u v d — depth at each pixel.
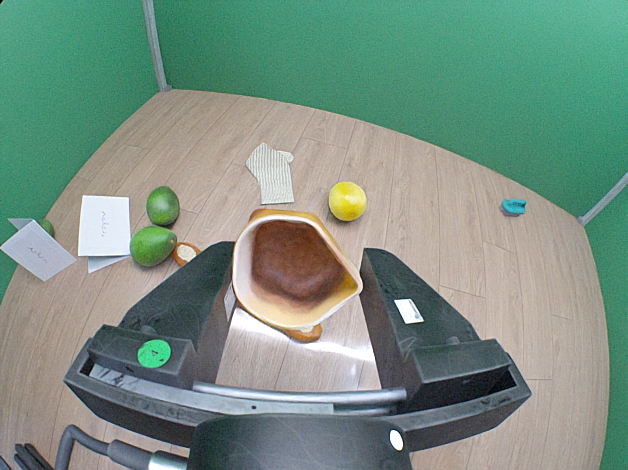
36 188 0.317
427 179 0.521
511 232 0.481
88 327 0.283
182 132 0.518
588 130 0.358
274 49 0.490
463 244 0.444
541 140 0.455
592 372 0.309
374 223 0.442
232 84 0.590
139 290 0.331
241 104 0.591
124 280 0.334
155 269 0.352
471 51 0.372
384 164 0.525
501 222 0.491
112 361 0.054
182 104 0.580
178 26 0.450
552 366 0.324
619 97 0.239
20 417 0.154
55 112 0.304
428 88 0.479
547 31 0.251
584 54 0.233
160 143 0.494
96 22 0.282
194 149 0.491
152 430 0.054
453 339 0.073
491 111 0.462
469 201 0.507
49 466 0.130
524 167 0.537
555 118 0.391
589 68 0.248
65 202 0.387
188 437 0.053
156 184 0.434
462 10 0.308
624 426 0.164
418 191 0.498
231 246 0.127
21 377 0.195
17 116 0.212
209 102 0.589
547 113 0.394
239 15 0.423
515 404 0.056
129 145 0.486
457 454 0.251
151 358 0.057
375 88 0.520
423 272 0.404
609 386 0.281
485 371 0.060
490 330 0.359
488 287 0.402
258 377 0.298
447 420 0.052
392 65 0.462
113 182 0.426
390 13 0.365
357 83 0.522
